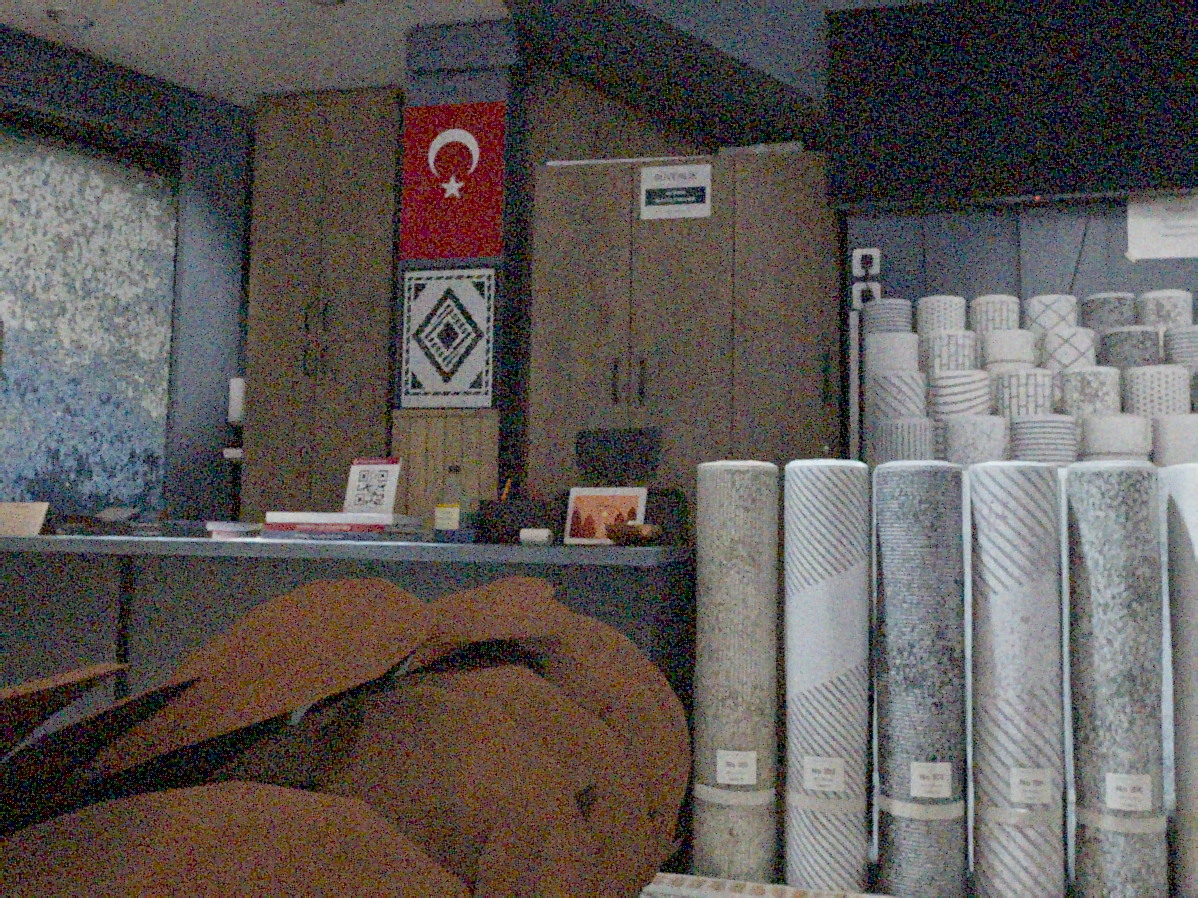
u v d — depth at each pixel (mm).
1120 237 3331
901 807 1978
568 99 4962
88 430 5369
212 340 5526
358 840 304
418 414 4646
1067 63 3269
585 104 4943
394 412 4670
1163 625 2091
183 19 4738
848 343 3477
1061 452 2411
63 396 5285
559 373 3935
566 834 432
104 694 2192
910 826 1965
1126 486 1932
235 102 5650
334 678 380
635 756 674
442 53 4728
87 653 2207
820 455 3720
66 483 5280
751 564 2069
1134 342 2793
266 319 5440
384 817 378
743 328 3810
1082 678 1957
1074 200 3254
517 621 675
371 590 469
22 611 2246
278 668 403
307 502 5316
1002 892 1935
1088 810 1937
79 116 5197
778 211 3817
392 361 5327
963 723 2016
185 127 5464
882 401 2709
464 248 4685
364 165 5396
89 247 5407
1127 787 1890
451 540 2261
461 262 4686
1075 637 1976
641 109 4856
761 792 2047
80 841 297
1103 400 2596
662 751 715
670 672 2231
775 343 3782
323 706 681
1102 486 1949
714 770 2059
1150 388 2581
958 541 2017
